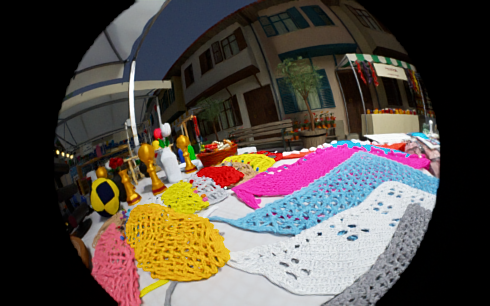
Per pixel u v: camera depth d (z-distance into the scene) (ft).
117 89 2.397
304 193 0.585
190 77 15.804
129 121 2.189
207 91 14.877
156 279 0.196
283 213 0.485
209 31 9.639
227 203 0.735
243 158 1.422
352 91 7.961
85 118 2.388
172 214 0.557
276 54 10.326
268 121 14.443
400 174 0.299
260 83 12.440
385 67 2.092
